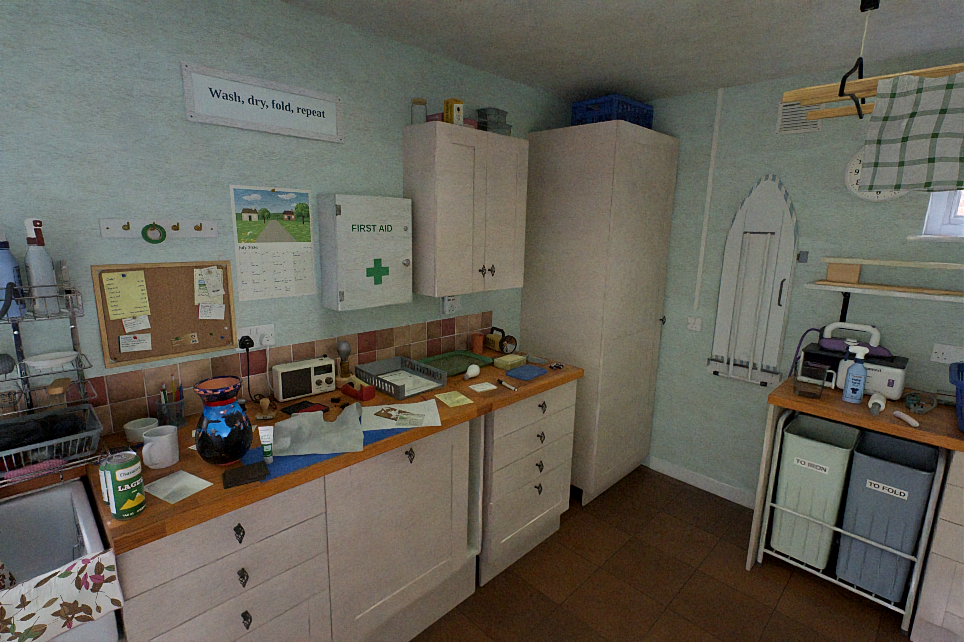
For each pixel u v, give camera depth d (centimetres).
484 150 218.4
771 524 251.7
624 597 211.5
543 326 283.3
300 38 177.3
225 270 170.4
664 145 269.0
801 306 250.6
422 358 242.7
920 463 211.2
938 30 183.9
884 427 183.4
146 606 113.4
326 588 149.4
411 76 213.5
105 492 114.5
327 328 203.3
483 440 195.1
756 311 259.3
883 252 224.7
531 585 217.2
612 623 197.7
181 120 155.1
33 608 96.7
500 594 211.4
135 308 153.3
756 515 224.3
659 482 306.5
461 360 243.4
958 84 124.4
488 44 206.9
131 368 155.9
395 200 200.0
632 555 238.3
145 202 151.7
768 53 210.6
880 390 206.9
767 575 227.3
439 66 223.4
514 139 231.4
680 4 165.8
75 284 142.8
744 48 205.3
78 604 101.5
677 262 293.9
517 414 205.9
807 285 227.6
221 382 139.6
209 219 165.2
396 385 186.9
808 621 201.6
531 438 216.2
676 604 208.4
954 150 126.3
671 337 302.6
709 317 284.4
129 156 147.1
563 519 265.7
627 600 209.9
